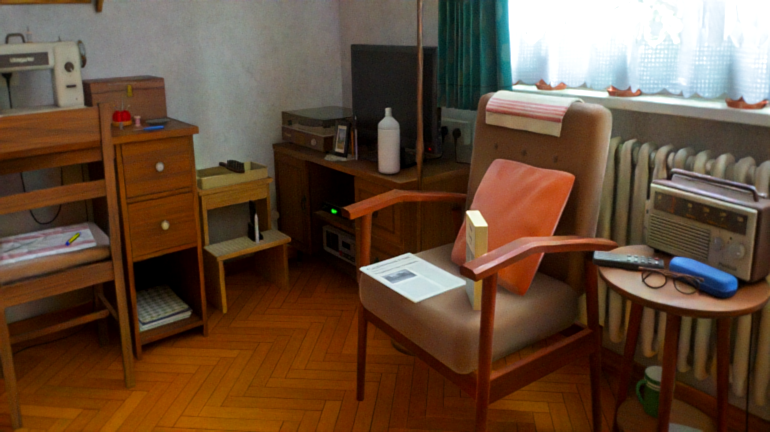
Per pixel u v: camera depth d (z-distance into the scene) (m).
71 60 2.265
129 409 2.082
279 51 3.163
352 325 2.617
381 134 2.477
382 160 2.498
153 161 2.301
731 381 1.812
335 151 2.857
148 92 2.552
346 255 2.878
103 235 2.222
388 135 2.467
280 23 3.143
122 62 2.684
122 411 2.071
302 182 2.996
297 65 3.243
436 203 2.524
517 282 1.722
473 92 2.261
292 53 3.213
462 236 1.940
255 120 3.134
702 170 1.777
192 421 2.013
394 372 2.263
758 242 1.382
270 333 2.567
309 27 3.256
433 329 1.638
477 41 2.238
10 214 2.490
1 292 1.895
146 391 2.183
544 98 1.909
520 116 1.939
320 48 3.319
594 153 1.755
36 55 2.196
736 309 1.306
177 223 2.396
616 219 2.015
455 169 2.576
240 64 3.036
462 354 1.565
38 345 2.505
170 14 2.785
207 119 2.970
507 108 1.987
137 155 2.260
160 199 2.339
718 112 1.732
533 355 1.674
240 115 3.077
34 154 2.019
